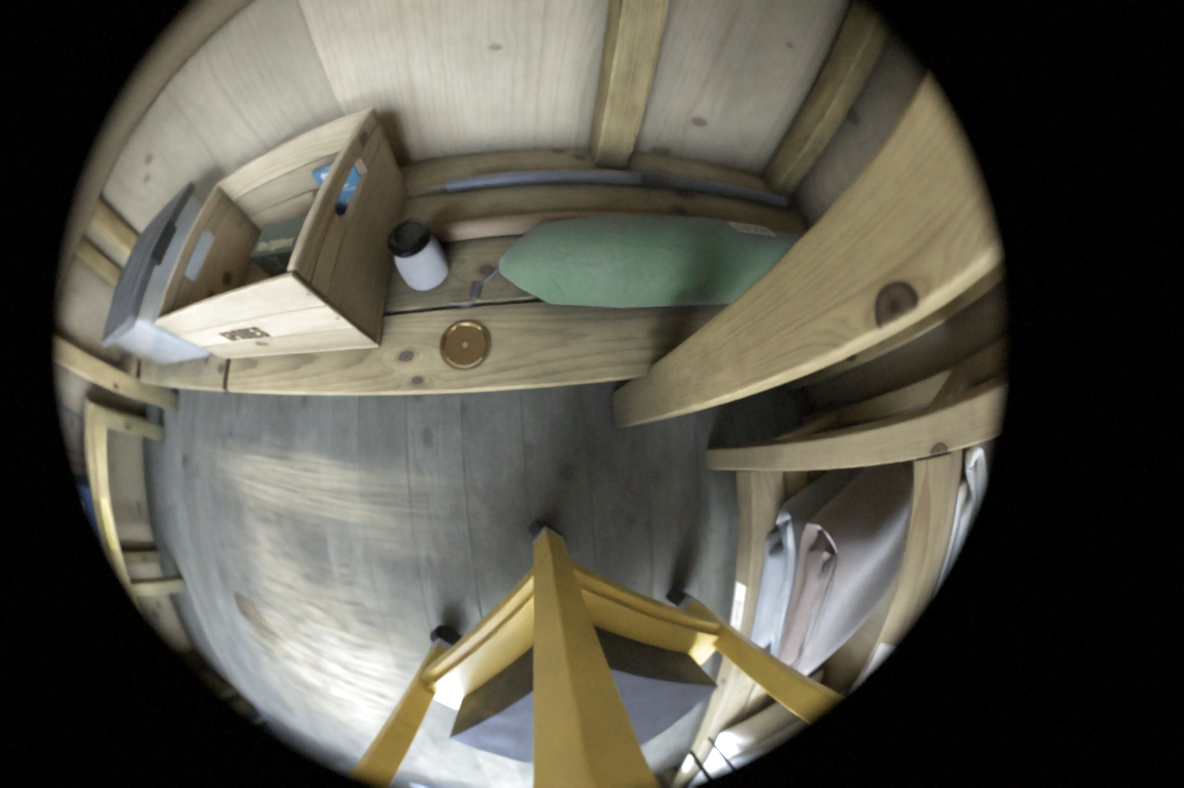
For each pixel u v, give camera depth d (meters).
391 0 0.202
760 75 0.305
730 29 0.233
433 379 0.378
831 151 0.345
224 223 0.351
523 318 0.407
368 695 0.262
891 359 0.285
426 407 0.575
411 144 0.504
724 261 0.319
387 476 0.522
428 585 0.438
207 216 0.298
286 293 0.228
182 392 0.553
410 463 0.534
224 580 0.329
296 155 0.342
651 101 0.433
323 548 0.447
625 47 0.277
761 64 0.279
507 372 0.381
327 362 0.385
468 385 0.376
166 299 0.220
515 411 0.573
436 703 0.284
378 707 0.242
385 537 0.473
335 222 0.274
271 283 0.207
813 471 0.359
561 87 0.417
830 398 0.476
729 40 0.257
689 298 0.352
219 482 0.465
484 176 0.477
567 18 0.279
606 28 0.281
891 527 0.134
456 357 0.388
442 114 0.450
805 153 0.388
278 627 0.312
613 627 0.247
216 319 0.242
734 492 0.495
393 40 0.277
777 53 0.237
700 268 0.322
